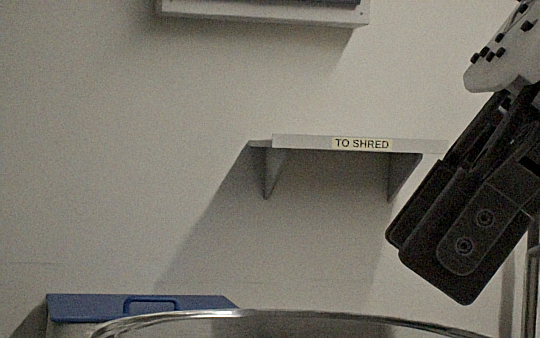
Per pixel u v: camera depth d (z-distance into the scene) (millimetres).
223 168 2575
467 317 2715
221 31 2565
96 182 2513
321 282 2632
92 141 2508
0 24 2457
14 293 2480
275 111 2597
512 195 396
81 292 2512
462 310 2712
